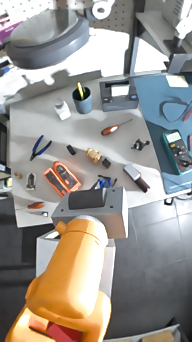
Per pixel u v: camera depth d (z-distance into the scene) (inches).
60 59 8.07
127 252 52.17
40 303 5.28
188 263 48.46
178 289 46.69
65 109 25.47
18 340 9.92
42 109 26.01
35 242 56.09
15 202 23.25
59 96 26.19
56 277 5.67
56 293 5.01
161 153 22.30
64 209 11.21
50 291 5.10
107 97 22.02
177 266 48.82
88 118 24.66
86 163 23.25
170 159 21.45
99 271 6.94
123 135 23.51
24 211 22.82
